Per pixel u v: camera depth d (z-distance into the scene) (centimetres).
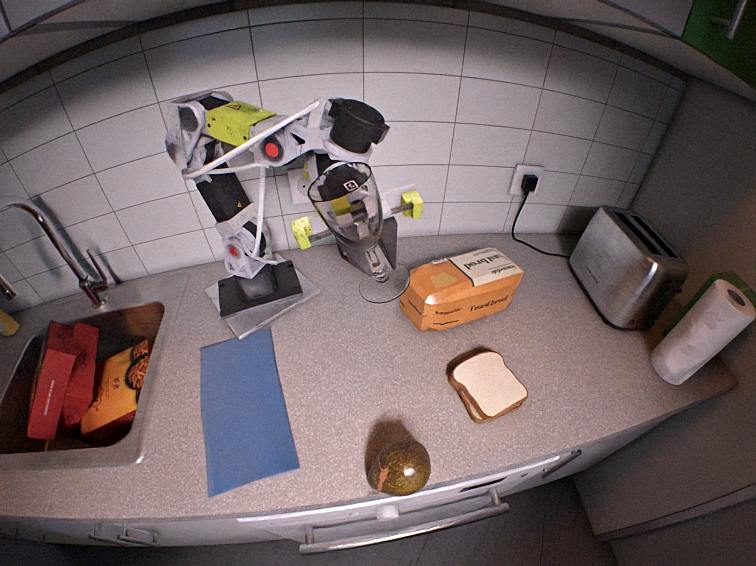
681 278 50.1
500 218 80.4
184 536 78.3
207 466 44.2
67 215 52.3
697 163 54.4
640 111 55.7
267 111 36.9
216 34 36.3
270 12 35.6
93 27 22.7
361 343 59.3
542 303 67.5
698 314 44.8
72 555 98.5
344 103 30.4
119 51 32.7
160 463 43.9
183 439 46.6
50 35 17.8
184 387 52.5
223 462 44.5
